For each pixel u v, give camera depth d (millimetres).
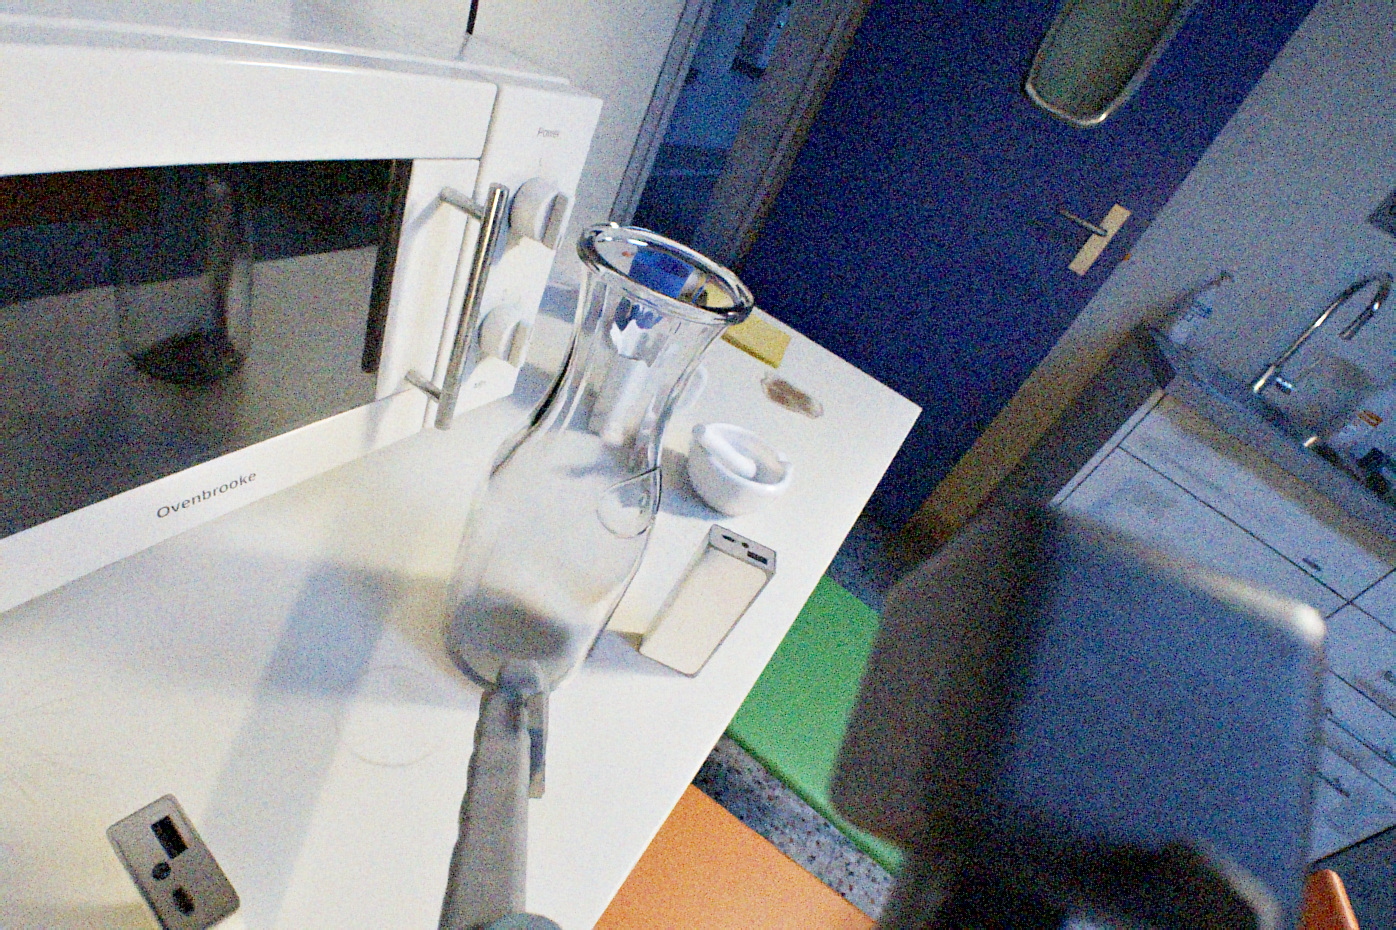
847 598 1052
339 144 304
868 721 51
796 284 2076
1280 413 1448
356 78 289
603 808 354
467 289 392
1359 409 1364
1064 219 1567
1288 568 1215
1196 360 1514
